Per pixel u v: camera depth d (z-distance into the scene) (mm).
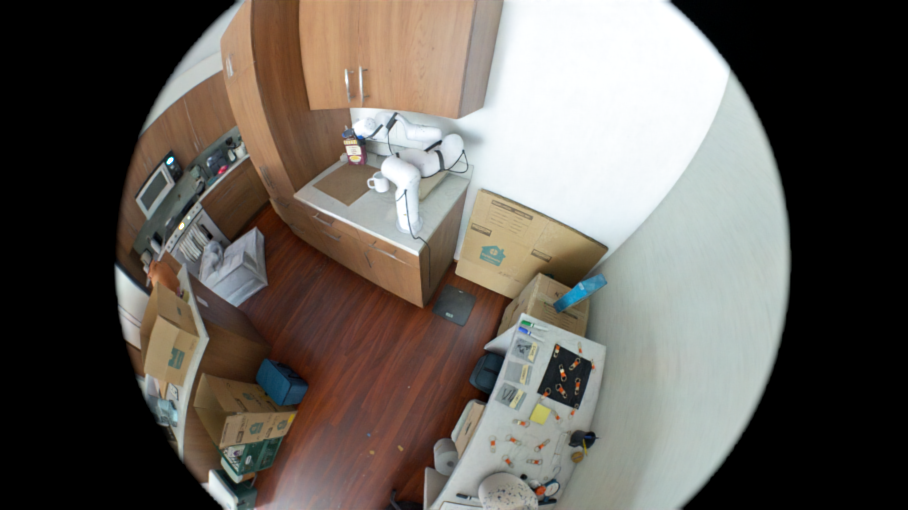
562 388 672
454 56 423
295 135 776
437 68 474
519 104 716
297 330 1343
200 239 1052
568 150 781
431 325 1555
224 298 1101
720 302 214
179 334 248
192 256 961
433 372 1349
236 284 1166
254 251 1463
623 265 911
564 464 461
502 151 952
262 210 2061
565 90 566
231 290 1139
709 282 286
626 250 919
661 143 467
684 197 469
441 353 1438
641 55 230
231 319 888
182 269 516
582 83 501
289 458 675
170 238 587
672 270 508
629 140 569
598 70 413
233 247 1414
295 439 811
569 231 1092
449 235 1327
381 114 717
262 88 404
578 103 583
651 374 421
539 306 1045
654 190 646
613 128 577
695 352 261
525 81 613
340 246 1301
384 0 244
